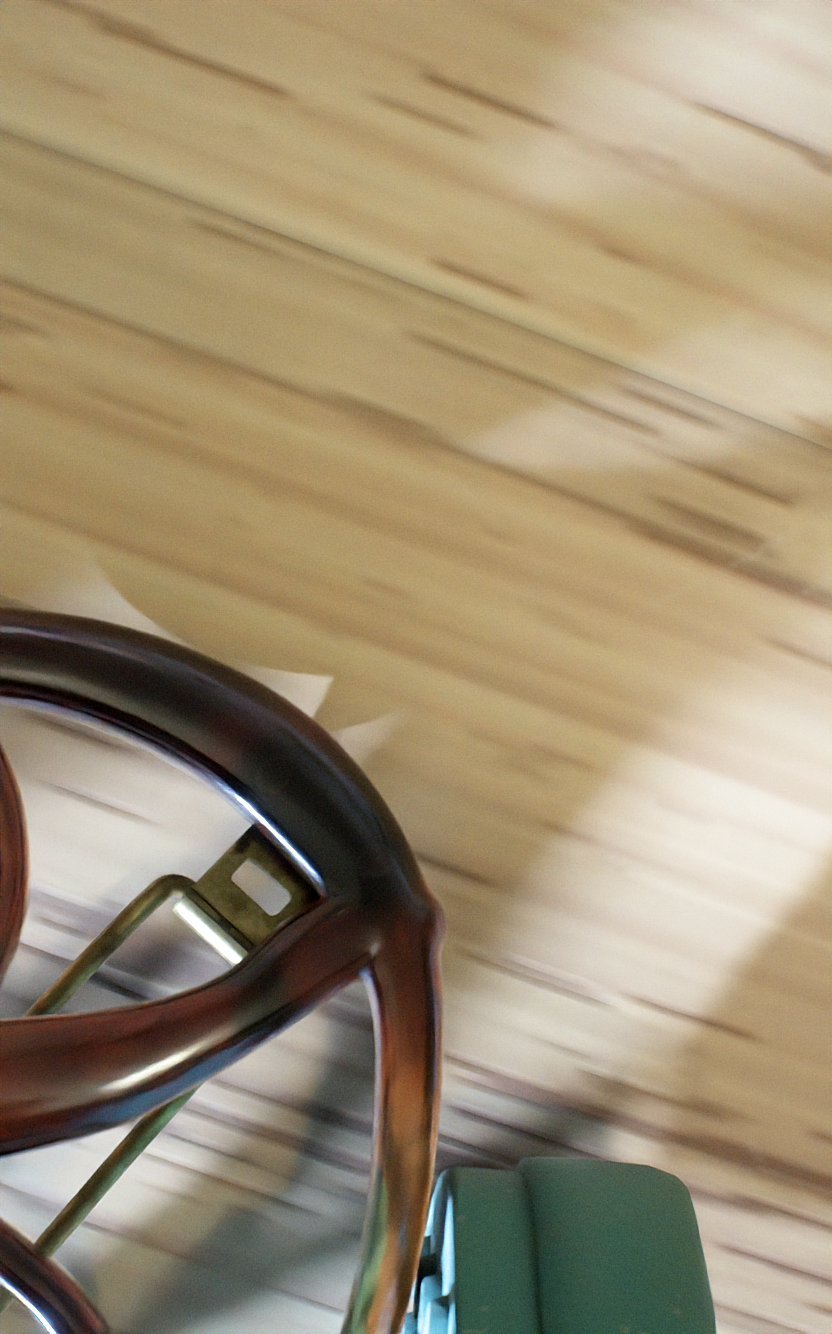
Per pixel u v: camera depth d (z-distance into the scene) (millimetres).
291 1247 102
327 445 92
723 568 93
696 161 88
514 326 90
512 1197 84
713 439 91
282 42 87
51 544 93
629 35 87
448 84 87
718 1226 102
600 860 97
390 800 96
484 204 89
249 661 94
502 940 98
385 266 90
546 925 98
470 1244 81
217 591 94
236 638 94
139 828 97
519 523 93
